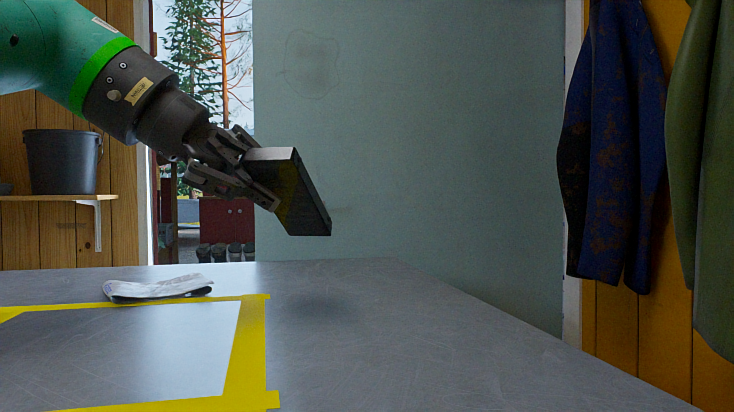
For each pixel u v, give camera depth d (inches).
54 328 22.22
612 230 40.78
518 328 21.67
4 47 17.11
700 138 34.02
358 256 51.30
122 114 20.69
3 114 85.85
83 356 18.40
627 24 43.61
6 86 18.17
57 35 19.72
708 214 32.59
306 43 49.59
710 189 32.46
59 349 19.24
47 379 16.16
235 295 28.97
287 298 28.05
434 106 52.54
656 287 43.20
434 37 52.32
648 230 40.39
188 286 29.44
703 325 32.28
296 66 49.46
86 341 20.25
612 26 42.95
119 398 14.63
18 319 23.84
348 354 18.40
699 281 33.30
